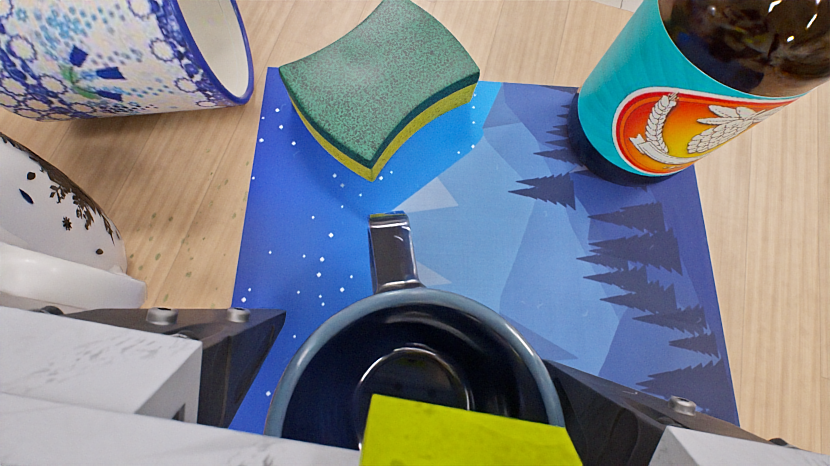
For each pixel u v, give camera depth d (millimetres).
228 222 210
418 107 205
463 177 224
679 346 206
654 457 84
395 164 223
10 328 69
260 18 246
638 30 162
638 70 164
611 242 219
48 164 151
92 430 53
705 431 90
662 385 200
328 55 207
